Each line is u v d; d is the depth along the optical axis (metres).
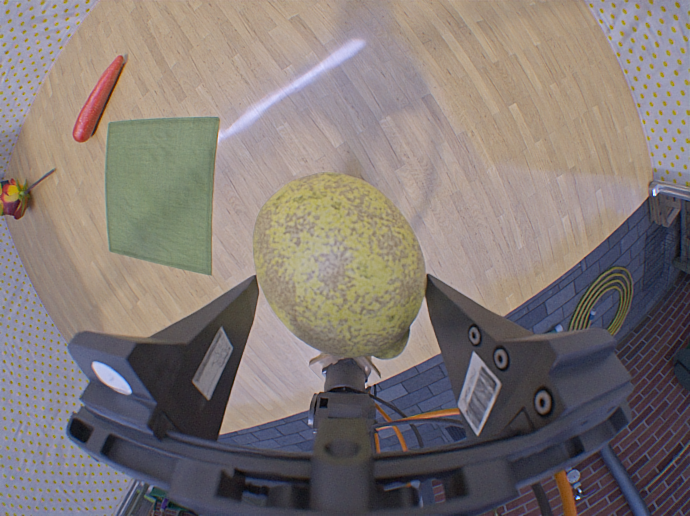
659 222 0.871
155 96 0.297
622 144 0.272
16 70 0.177
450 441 1.499
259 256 0.109
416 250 0.108
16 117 0.262
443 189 0.324
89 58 0.267
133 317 0.414
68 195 0.347
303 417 1.448
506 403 0.062
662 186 0.252
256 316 0.392
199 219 0.349
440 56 0.271
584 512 0.541
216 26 0.266
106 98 0.285
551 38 0.238
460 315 0.091
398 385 1.332
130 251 0.371
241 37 0.273
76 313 0.432
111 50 0.266
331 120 0.306
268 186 0.334
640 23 0.121
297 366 0.417
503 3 0.231
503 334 0.073
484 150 0.305
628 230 1.001
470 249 0.345
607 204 0.307
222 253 0.364
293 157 0.322
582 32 0.221
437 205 0.331
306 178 0.116
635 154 0.272
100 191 0.343
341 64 0.283
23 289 0.394
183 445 0.052
